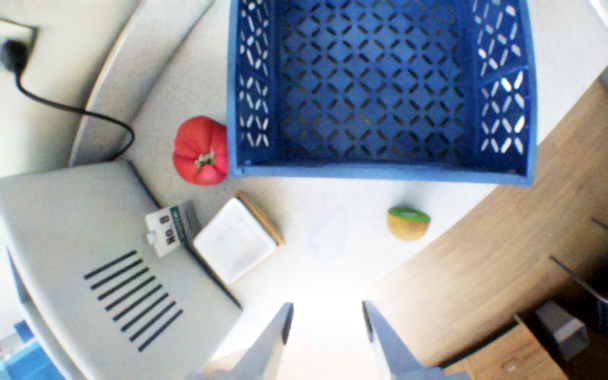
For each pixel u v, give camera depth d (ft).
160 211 0.922
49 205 0.640
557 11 0.522
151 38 0.828
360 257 0.986
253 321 1.221
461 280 3.651
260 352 0.251
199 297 1.025
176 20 0.848
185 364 0.720
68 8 0.485
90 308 0.576
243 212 0.899
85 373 0.469
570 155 2.644
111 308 0.644
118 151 1.256
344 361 4.661
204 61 0.989
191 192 1.144
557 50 0.570
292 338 4.857
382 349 0.238
